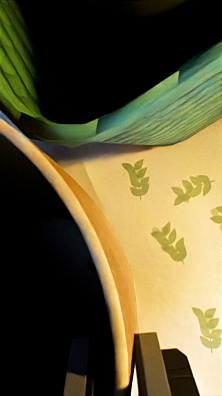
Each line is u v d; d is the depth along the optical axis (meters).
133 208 0.271
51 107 0.154
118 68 0.273
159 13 0.198
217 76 0.137
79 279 0.272
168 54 0.251
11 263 0.282
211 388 0.256
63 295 0.273
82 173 0.279
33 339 0.276
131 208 0.271
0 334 0.269
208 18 0.233
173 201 0.266
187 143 0.265
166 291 0.264
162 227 0.266
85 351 0.126
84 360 0.121
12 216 0.265
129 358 0.113
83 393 0.107
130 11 0.198
